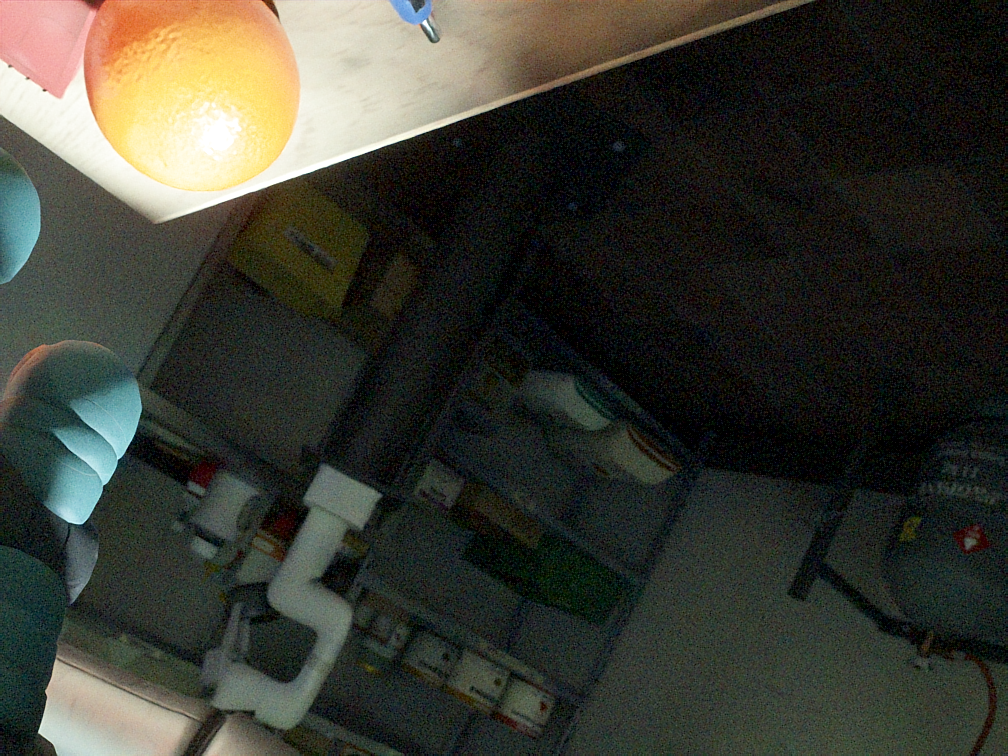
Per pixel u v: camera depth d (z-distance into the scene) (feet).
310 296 8.125
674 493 10.068
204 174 0.980
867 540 8.174
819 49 4.723
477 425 9.041
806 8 4.535
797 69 4.913
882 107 4.869
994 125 4.620
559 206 7.230
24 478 0.309
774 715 8.047
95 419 0.324
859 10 4.398
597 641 9.887
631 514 10.386
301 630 9.458
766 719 8.084
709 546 9.398
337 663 9.718
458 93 0.979
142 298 5.829
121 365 0.337
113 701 1.572
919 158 5.065
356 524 5.967
